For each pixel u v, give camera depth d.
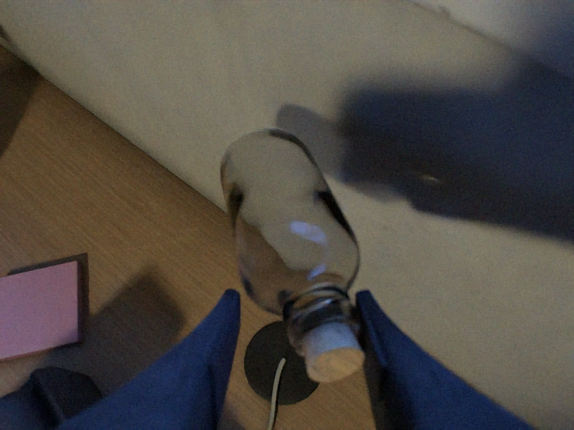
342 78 0.164
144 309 0.392
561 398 0.244
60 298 0.389
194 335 0.105
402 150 0.172
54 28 0.353
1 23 0.466
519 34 0.089
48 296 0.391
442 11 0.098
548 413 0.273
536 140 0.127
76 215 0.439
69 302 0.387
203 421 0.087
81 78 0.415
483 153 0.145
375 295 0.323
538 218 0.150
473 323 0.248
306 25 0.155
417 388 0.083
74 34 0.331
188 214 0.433
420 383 0.084
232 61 0.207
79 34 0.323
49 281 0.397
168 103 0.308
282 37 0.169
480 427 0.071
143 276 0.406
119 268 0.411
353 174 0.212
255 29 0.176
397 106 0.155
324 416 0.346
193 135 0.324
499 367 0.270
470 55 0.120
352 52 0.150
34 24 0.383
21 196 0.452
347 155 0.202
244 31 0.182
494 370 0.279
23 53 0.506
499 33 0.092
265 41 0.178
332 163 0.217
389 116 0.162
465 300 0.233
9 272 0.414
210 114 0.273
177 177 0.454
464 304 0.237
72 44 0.353
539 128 0.123
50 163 0.469
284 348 0.369
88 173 0.461
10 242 0.428
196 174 0.399
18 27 0.430
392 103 0.156
